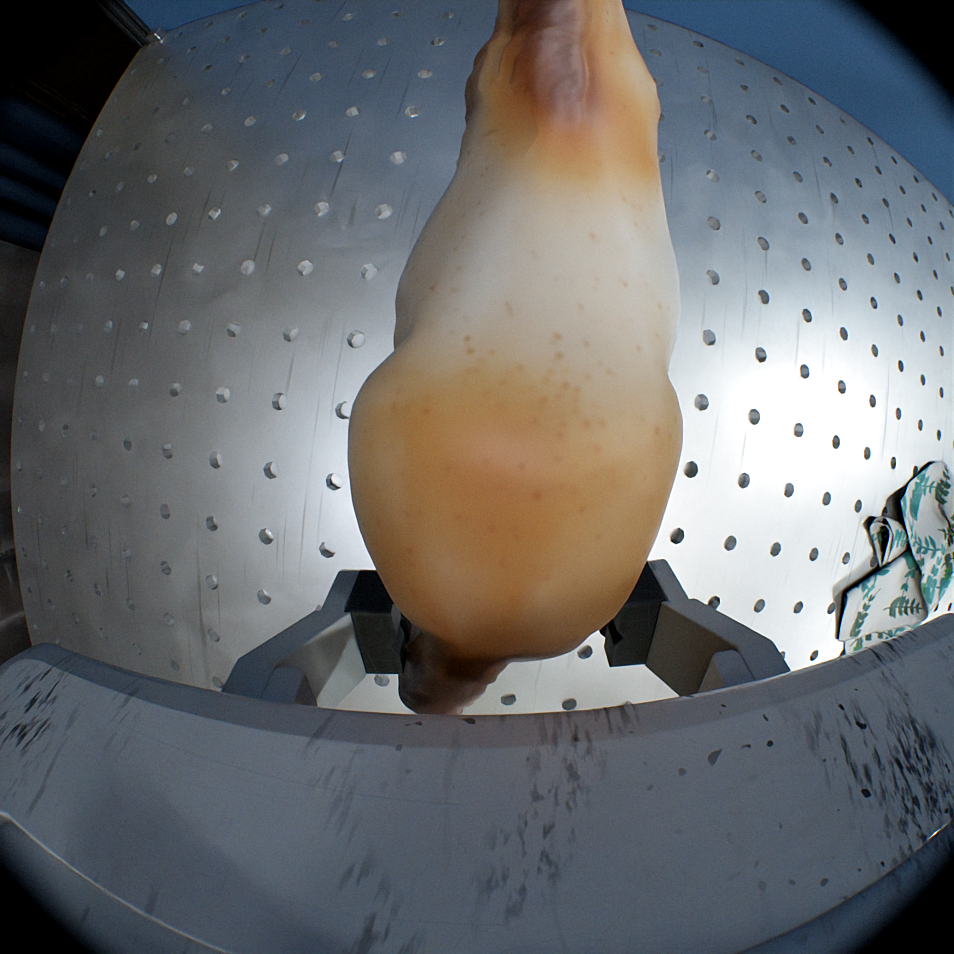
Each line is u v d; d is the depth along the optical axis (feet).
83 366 0.999
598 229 0.181
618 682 1.098
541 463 0.176
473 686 0.242
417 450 0.183
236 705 0.169
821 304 0.971
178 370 1.005
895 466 1.024
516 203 0.184
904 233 0.918
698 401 1.049
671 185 0.941
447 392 0.179
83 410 1.015
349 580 0.310
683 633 0.256
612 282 0.183
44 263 0.948
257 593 1.073
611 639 0.294
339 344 1.000
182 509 1.048
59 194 2.007
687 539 1.051
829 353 0.988
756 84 0.870
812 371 0.996
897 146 0.826
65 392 1.008
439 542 0.196
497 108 0.176
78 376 1.002
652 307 0.192
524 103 0.167
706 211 0.948
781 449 1.022
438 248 0.211
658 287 0.195
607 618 0.232
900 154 0.857
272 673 0.220
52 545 1.069
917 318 0.960
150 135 0.902
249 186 0.944
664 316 0.198
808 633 1.088
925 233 0.909
